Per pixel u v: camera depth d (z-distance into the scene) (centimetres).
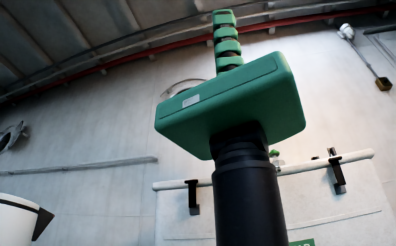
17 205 61.3
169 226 80.5
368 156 72.8
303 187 75.3
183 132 55.6
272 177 43.4
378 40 166.4
